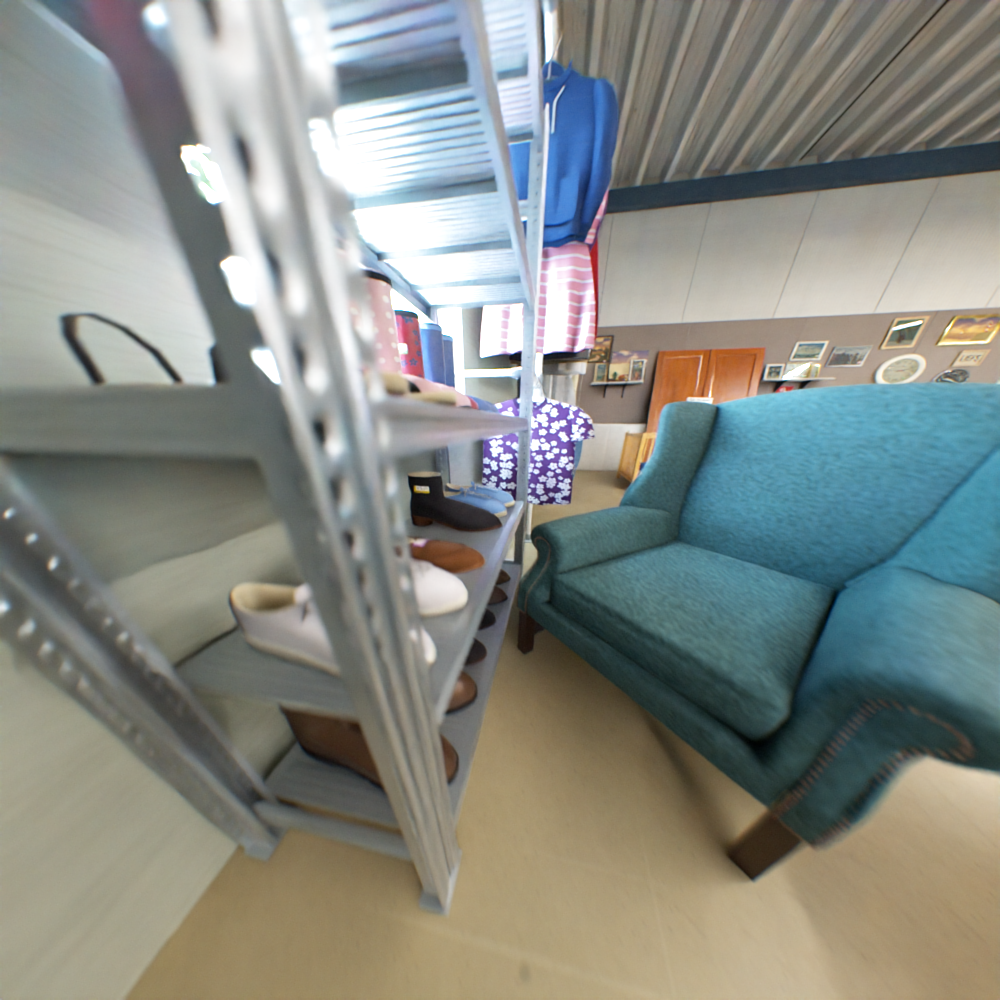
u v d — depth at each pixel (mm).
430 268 685
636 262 3513
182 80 70
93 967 339
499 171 378
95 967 340
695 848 501
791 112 2494
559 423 1187
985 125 2592
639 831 522
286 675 355
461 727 599
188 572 392
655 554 814
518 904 442
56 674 278
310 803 482
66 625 257
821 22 1899
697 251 3378
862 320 3352
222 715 454
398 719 297
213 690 348
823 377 3646
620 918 430
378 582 174
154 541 355
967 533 498
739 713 431
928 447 594
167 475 361
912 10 1886
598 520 818
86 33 253
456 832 519
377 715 224
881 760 339
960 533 511
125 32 76
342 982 380
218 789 400
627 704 757
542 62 2174
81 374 289
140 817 367
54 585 270
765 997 371
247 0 81
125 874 359
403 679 221
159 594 364
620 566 748
